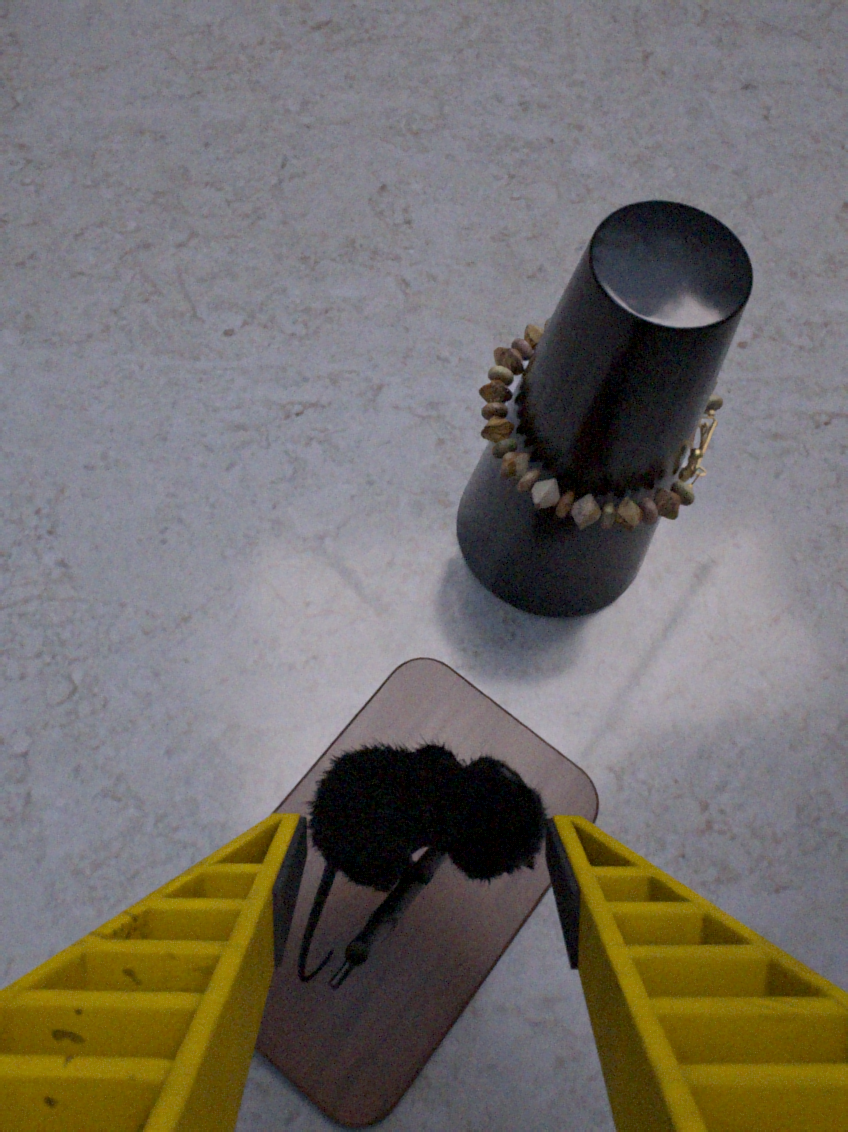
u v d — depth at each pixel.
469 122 0.295
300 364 0.254
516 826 0.136
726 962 0.102
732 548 0.240
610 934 0.107
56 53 0.295
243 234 0.271
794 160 0.298
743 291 0.151
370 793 0.140
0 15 0.301
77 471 0.237
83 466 0.237
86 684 0.215
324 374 0.253
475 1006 0.194
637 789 0.214
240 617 0.224
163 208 0.273
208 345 0.255
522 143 0.293
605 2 0.322
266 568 0.230
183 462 0.240
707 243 0.155
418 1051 0.185
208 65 0.297
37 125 0.282
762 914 0.205
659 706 0.222
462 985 0.190
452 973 0.191
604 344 0.155
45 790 0.205
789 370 0.264
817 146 0.301
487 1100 0.187
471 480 0.226
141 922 0.113
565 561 0.207
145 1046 0.092
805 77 0.314
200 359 0.253
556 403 0.173
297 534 0.234
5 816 0.203
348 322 0.261
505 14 0.316
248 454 0.242
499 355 0.194
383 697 0.213
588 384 0.164
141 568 0.228
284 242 0.271
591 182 0.288
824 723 0.223
